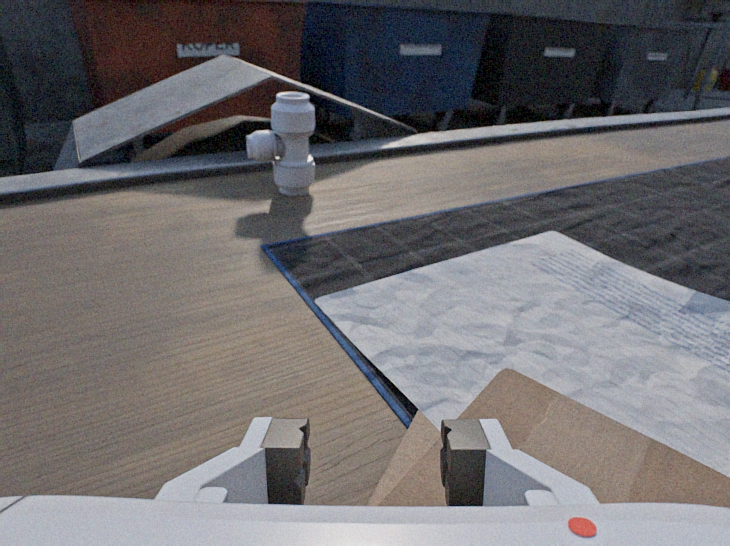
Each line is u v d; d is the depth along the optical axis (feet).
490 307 1.101
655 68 11.717
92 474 0.678
